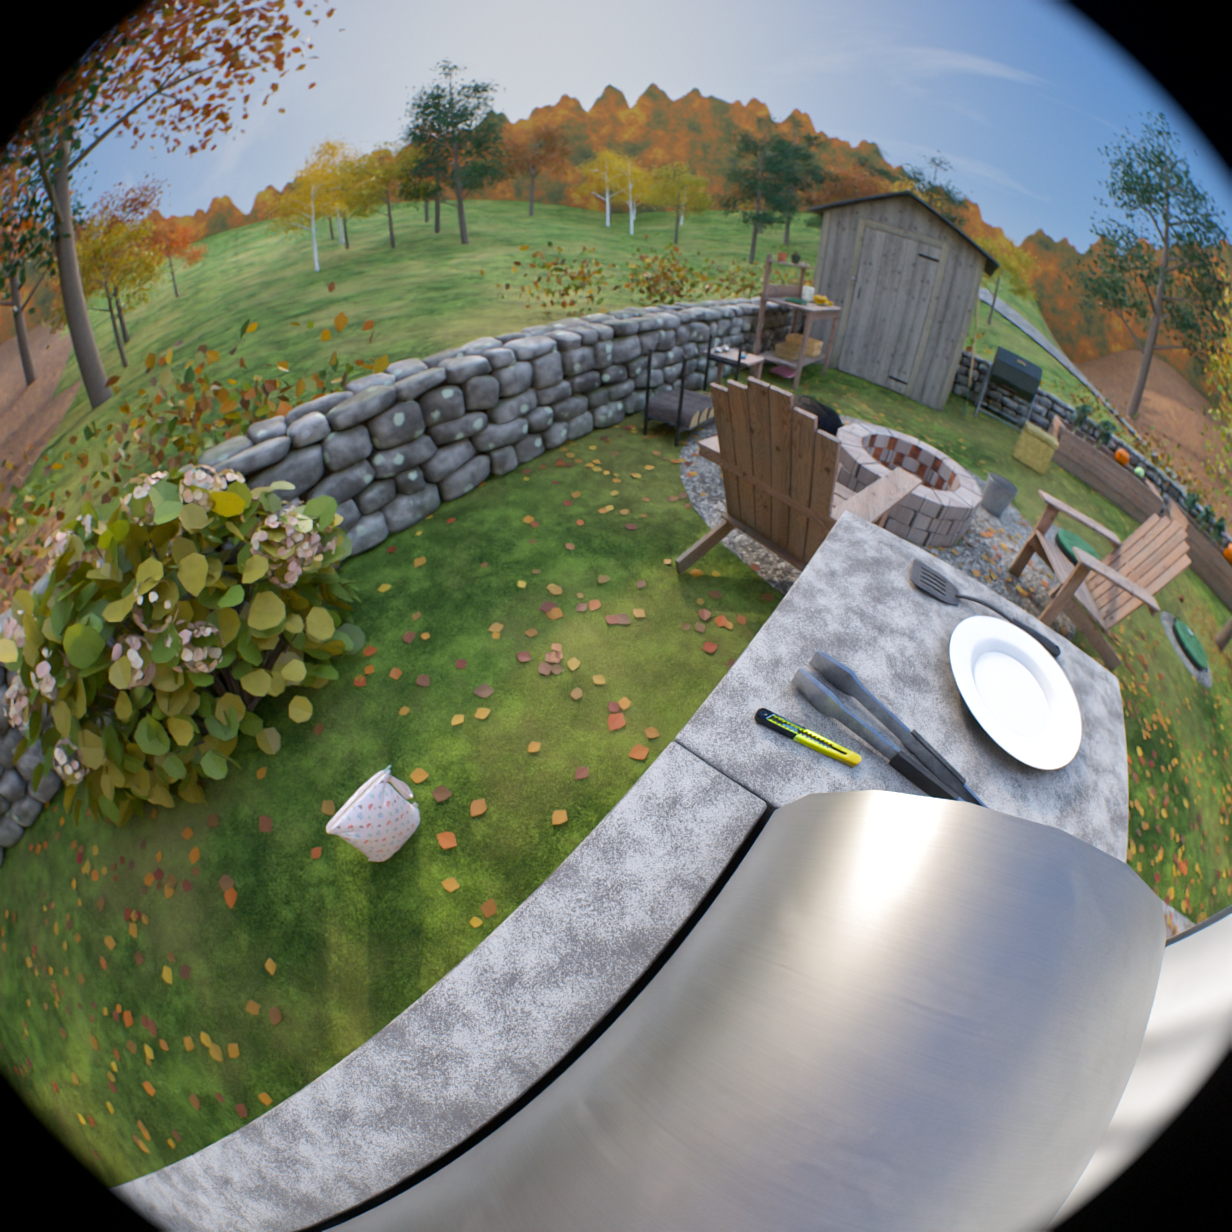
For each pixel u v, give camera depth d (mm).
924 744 413
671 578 1973
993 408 4609
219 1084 460
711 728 464
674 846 377
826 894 231
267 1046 624
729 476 1711
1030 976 116
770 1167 91
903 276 3574
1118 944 98
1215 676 1391
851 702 484
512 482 2526
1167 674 1487
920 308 3678
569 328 2537
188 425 1966
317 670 1428
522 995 280
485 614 1804
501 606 1836
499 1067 232
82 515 733
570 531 2197
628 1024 236
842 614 584
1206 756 992
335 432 1690
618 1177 108
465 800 1266
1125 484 3100
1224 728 1056
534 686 1569
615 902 341
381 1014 789
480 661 1639
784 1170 87
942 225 2869
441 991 275
